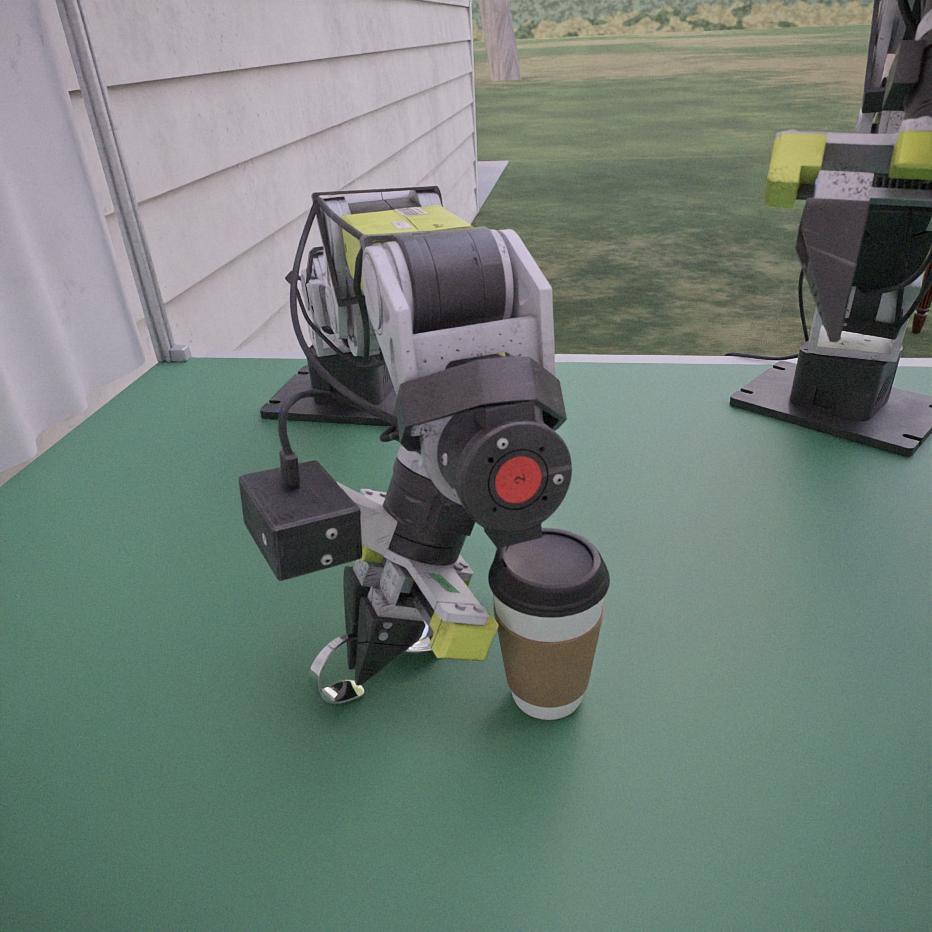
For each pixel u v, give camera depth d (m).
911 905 0.338
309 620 0.520
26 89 0.744
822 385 0.729
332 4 2.112
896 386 0.805
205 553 0.594
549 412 0.360
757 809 0.382
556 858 0.364
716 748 0.415
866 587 0.526
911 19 0.364
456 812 0.388
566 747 0.420
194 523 0.632
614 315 3.146
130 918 0.348
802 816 0.378
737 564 0.554
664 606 0.518
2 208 0.711
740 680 0.457
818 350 0.718
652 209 4.887
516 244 0.383
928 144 0.316
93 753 0.430
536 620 0.382
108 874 0.367
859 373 0.699
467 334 0.361
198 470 0.710
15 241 0.729
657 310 3.178
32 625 0.528
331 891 0.355
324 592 0.546
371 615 0.419
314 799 0.398
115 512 0.652
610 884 0.352
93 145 1.106
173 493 0.675
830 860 0.358
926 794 0.386
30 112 0.752
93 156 1.105
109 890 0.360
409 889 0.354
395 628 0.433
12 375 0.746
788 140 0.339
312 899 0.352
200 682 0.474
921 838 0.365
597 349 2.826
